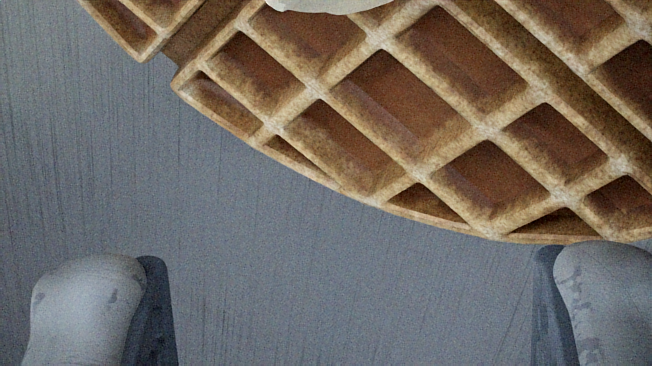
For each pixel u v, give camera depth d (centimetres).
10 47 40.2
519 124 30.1
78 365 14.9
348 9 27.4
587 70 27.4
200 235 42.4
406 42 29.6
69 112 41.1
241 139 34.5
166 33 33.0
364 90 31.9
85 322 15.5
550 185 30.3
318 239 39.5
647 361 14.7
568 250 16.2
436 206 33.3
